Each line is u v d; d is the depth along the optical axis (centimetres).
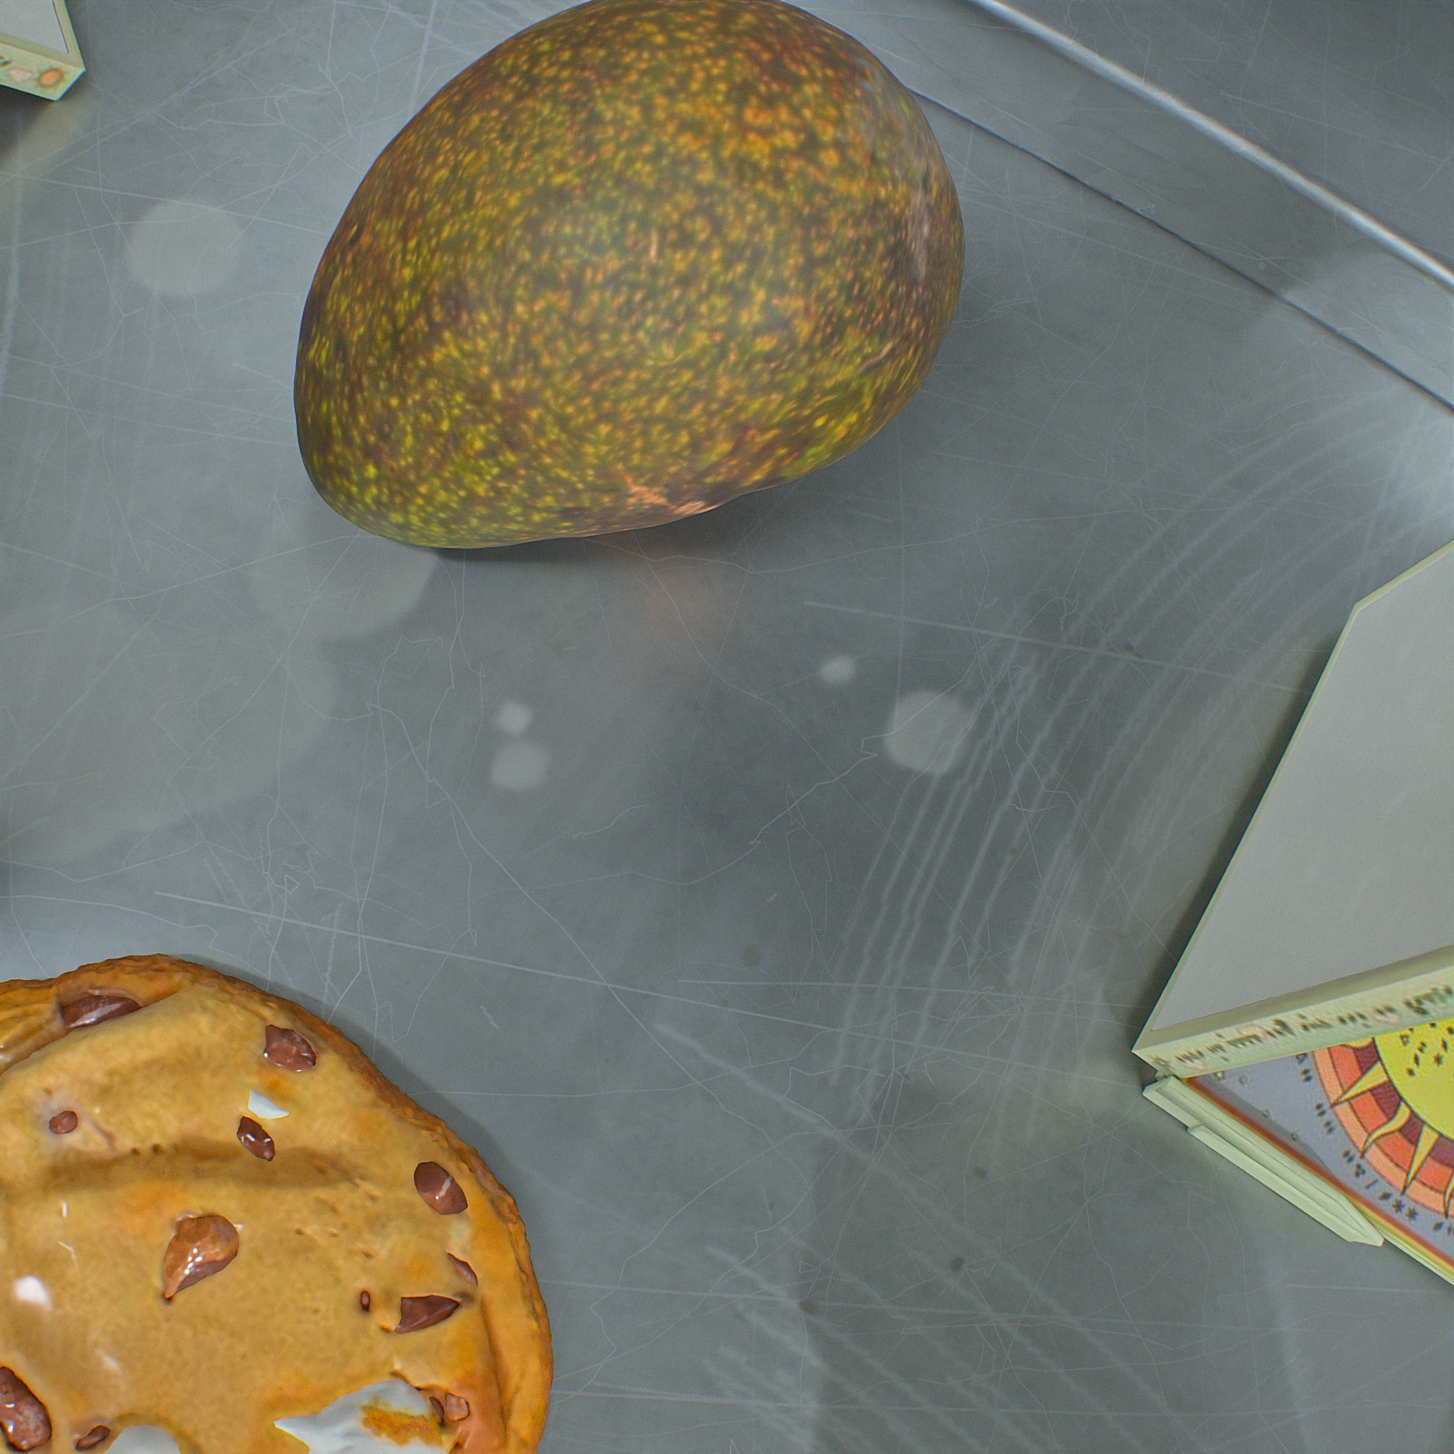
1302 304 28.9
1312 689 26.7
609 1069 22.7
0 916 21.6
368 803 23.2
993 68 27.5
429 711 23.7
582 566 24.9
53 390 24.1
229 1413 18.4
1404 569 27.9
